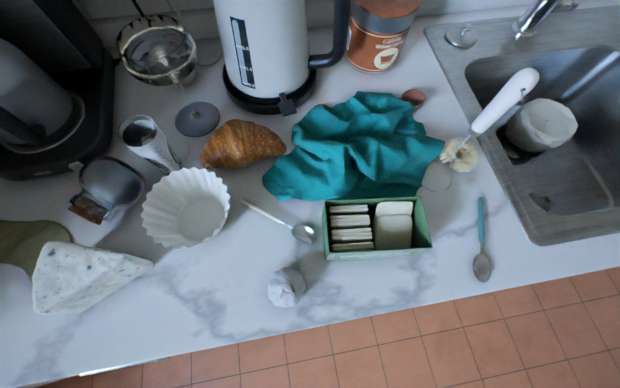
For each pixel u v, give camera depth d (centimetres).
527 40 57.8
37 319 35.3
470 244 40.2
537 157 65.8
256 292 37.1
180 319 35.6
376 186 43.5
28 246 38.8
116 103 49.5
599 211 42.5
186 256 38.8
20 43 40.2
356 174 42.8
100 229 40.2
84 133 42.6
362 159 39.9
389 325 117.8
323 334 116.0
